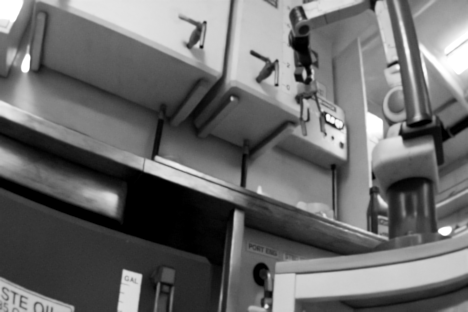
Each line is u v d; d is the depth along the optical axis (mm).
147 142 1274
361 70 1726
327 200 1609
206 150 1381
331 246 963
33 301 566
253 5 1290
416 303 704
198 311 718
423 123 550
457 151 2647
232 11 1303
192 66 1095
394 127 675
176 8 1114
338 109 1647
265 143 1368
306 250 957
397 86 711
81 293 619
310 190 1576
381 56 1985
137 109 1291
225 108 1207
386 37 773
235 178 1407
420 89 586
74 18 961
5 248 568
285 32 1328
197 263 748
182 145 1338
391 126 711
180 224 940
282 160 1547
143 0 1062
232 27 1258
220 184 782
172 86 1184
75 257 633
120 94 1248
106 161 689
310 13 890
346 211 1594
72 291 611
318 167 1639
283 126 1285
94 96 1224
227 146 1432
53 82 1162
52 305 583
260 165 1483
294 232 895
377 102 2331
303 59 948
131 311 653
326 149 1529
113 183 743
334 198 1555
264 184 1465
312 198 1569
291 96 1243
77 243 643
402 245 554
